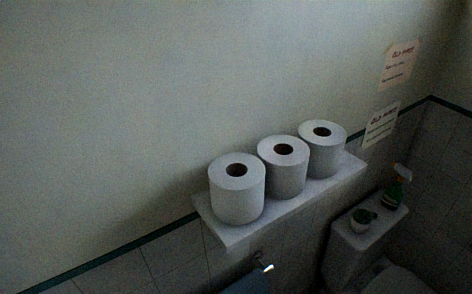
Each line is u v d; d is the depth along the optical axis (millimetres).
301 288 1459
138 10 366
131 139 459
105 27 353
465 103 1042
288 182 559
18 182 381
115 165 466
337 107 768
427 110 1191
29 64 321
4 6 273
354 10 610
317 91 680
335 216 1185
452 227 1256
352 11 608
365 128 930
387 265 1382
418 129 1259
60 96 362
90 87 380
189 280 778
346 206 1202
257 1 462
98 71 376
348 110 810
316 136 612
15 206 395
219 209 527
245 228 530
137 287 661
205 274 811
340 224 1143
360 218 1067
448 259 1322
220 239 513
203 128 535
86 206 471
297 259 1187
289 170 539
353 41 663
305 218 1015
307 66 615
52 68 339
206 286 852
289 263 1156
